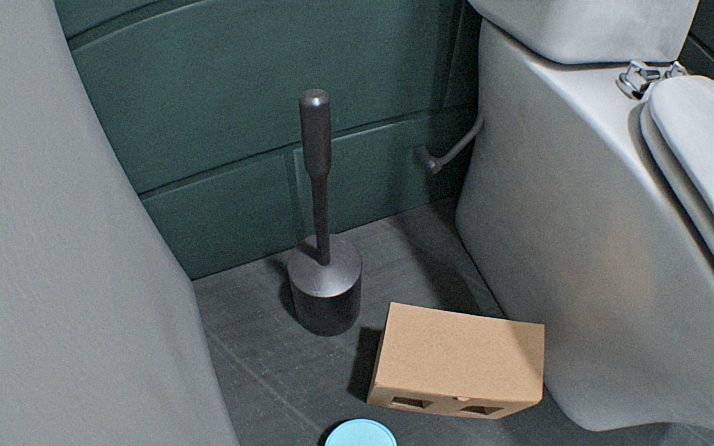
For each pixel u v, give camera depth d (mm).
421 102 495
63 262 187
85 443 129
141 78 312
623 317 282
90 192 264
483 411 476
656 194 196
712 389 152
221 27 311
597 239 291
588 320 357
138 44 284
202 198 474
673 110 182
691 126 172
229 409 481
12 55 141
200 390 396
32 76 172
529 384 367
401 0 358
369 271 624
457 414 463
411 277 617
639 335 259
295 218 587
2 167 131
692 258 170
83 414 142
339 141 494
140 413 215
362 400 497
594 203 274
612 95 263
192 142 401
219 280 609
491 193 503
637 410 297
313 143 299
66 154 226
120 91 311
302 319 537
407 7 368
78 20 231
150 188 422
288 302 589
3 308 109
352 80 425
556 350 443
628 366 291
